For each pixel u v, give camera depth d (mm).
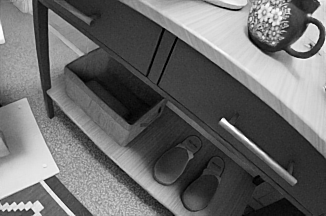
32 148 897
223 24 342
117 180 946
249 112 327
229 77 319
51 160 894
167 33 348
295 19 260
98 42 470
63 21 1525
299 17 257
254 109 319
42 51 702
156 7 314
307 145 284
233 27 347
